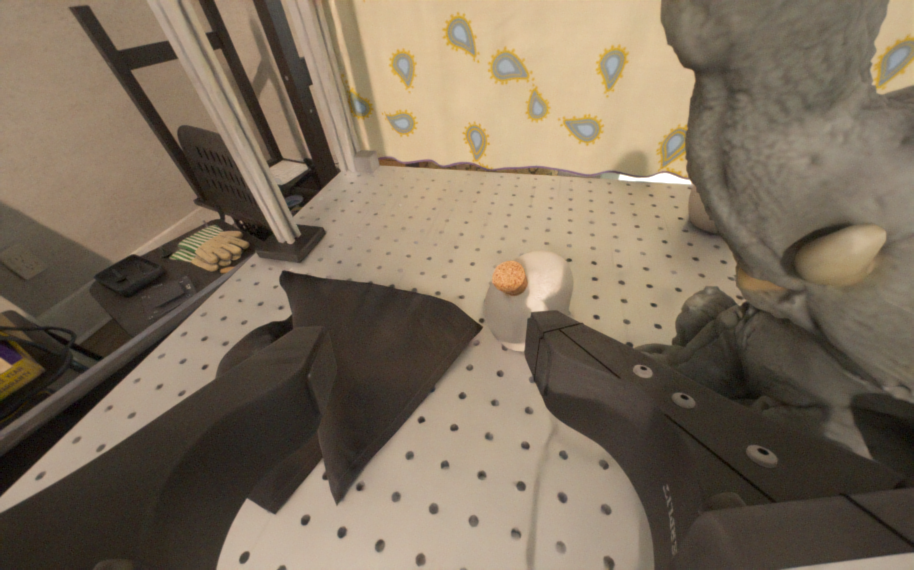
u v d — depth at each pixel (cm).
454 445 23.4
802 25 7.6
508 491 21.1
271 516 21.0
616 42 37.9
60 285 130.5
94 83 131.3
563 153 48.8
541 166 51.7
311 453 23.4
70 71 124.5
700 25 8.5
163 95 154.5
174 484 5.6
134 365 55.8
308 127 89.1
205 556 6.1
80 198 132.4
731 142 10.1
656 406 6.6
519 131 48.2
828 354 13.3
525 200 45.5
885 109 8.8
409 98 49.5
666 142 44.5
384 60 46.0
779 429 6.0
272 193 36.6
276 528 20.6
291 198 141.4
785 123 9.3
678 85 39.4
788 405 14.9
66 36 122.2
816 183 9.2
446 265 37.0
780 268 11.2
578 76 41.7
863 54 8.2
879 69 34.6
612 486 21.0
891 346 9.7
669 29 9.3
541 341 9.1
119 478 5.5
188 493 5.9
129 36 139.5
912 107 8.8
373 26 43.7
